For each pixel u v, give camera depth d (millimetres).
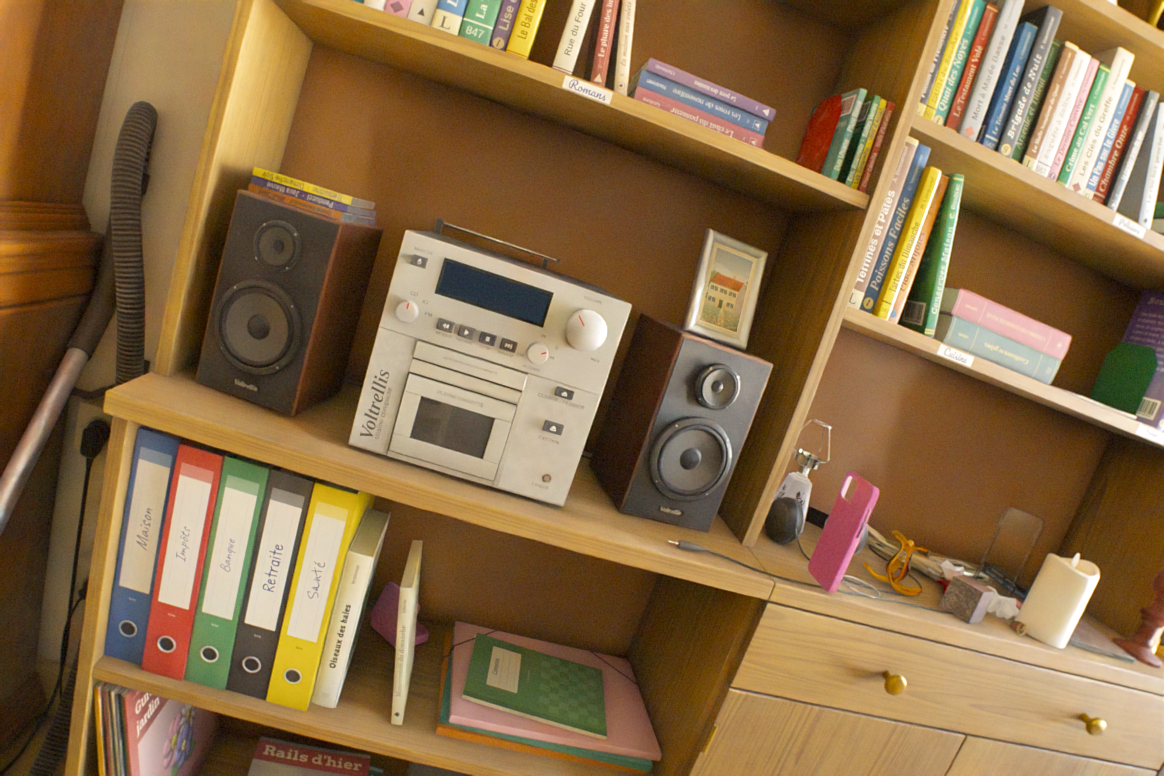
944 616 907
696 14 1000
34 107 816
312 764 1149
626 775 951
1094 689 929
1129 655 975
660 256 1078
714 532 948
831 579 845
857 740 904
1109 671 923
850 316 878
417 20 768
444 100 998
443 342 778
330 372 927
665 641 1082
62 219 925
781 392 947
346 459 765
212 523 796
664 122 804
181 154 998
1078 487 1248
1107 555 1169
